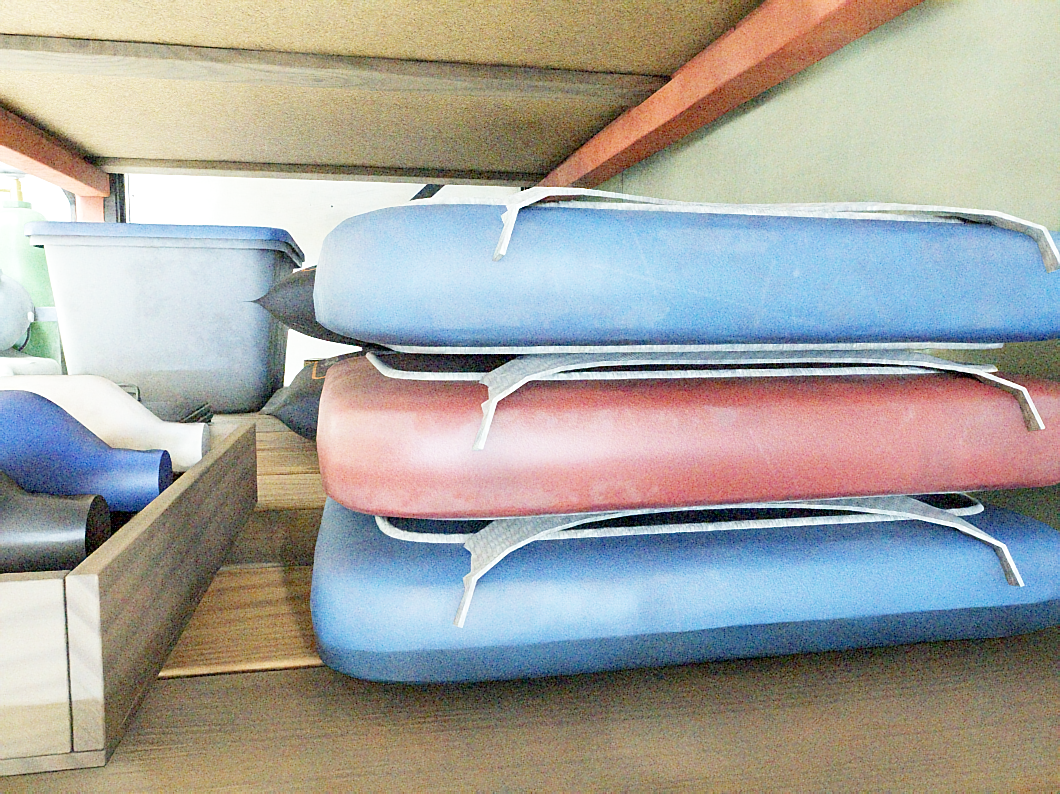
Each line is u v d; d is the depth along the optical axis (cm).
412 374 35.0
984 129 68.5
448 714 32.6
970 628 37.9
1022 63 64.4
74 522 34.3
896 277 34.8
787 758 29.4
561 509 33.1
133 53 98.5
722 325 33.1
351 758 29.3
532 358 35.5
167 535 37.9
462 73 106.4
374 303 30.1
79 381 56.7
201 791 27.3
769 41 81.0
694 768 28.7
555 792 27.2
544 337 31.6
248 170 175.0
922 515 38.7
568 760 29.2
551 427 32.2
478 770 28.6
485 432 30.9
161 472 47.1
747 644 35.6
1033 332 37.9
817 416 35.0
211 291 129.6
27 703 28.0
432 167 180.6
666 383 35.1
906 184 78.4
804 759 29.3
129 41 98.4
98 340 127.4
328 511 45.1
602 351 34.8
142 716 32.4
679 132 115.6
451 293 30.0
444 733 31.1
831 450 35.1
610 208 34.2
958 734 31.1
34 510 34.2
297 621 42.5
